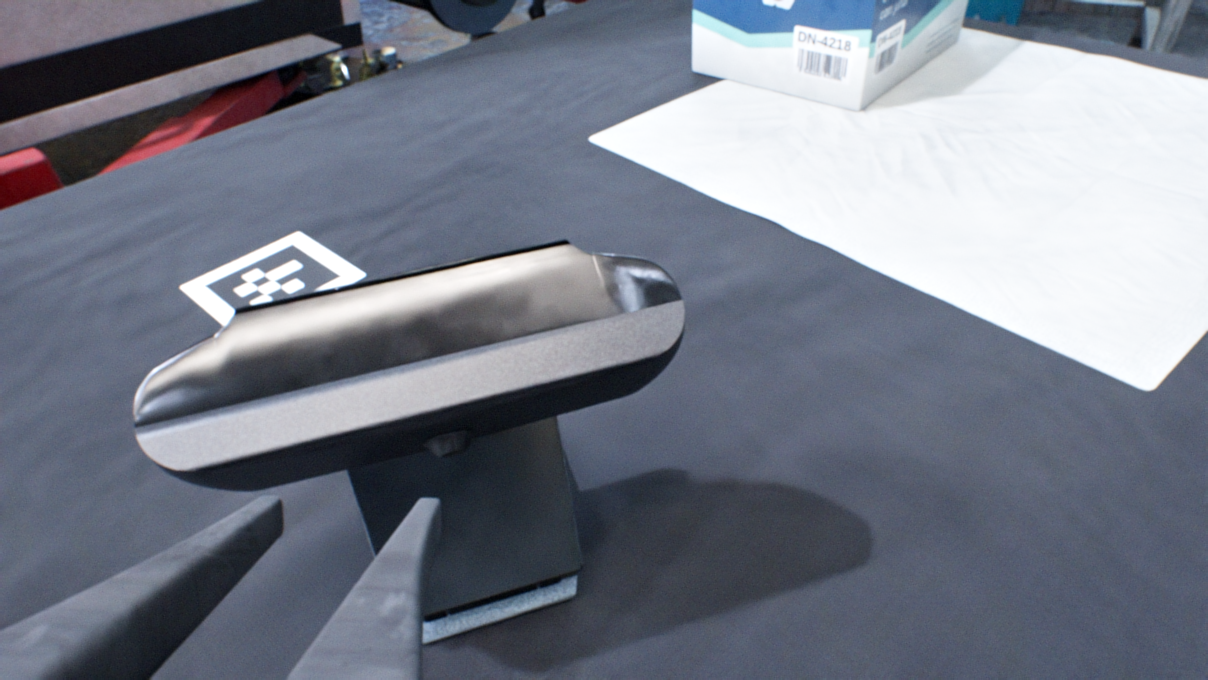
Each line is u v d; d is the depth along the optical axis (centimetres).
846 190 44.1
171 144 135.9
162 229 45.1
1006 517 26.5
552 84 59.2
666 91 57.0
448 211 44.9
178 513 28.6
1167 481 27.3
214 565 11.5
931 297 36.2
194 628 11.0
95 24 133.7
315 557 26.8
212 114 147.9
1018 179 44.1
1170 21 193.0
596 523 27.2
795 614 24.2
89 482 30.0
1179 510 26.4
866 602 24.3
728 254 39.9
